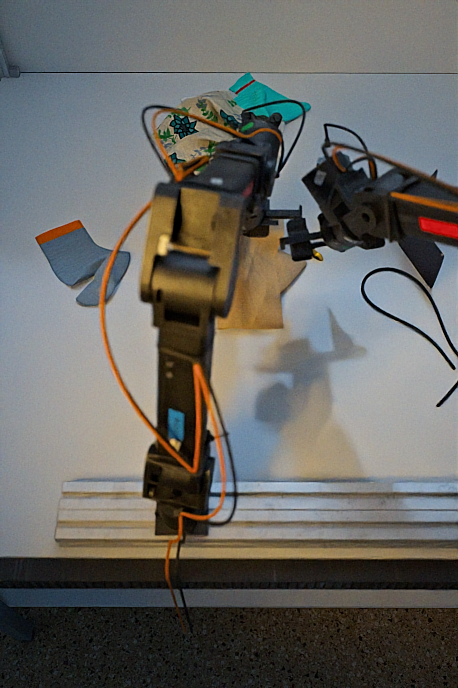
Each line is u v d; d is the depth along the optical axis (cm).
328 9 135.0
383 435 101.8
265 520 90.8
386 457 99.9
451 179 130.1
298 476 98.3
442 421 103.0
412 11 135.3
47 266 118.8
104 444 101.0
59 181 129.8
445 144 135.3
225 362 108.5
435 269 112.5
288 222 99.3
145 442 101.1
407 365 108.2
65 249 120.1
